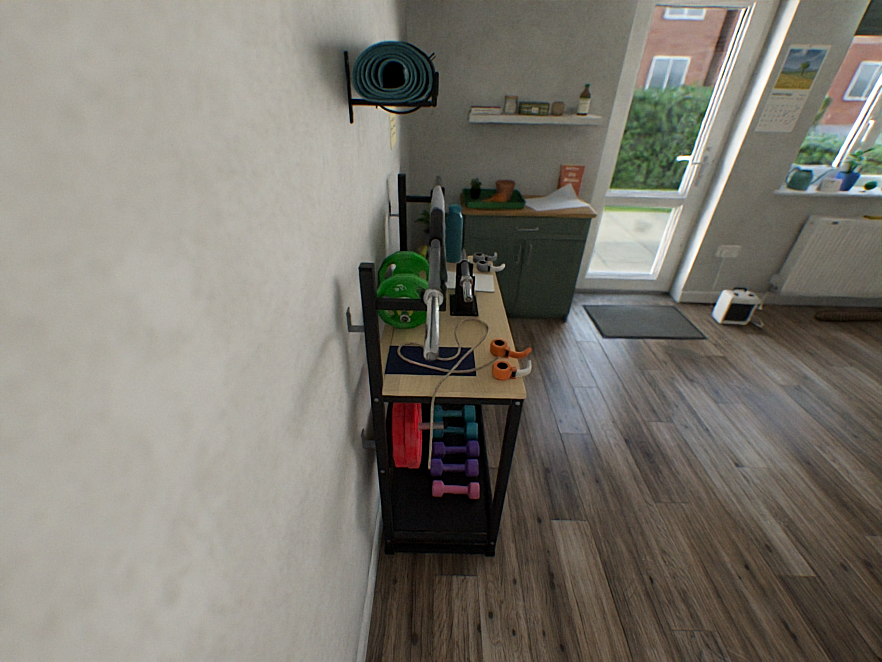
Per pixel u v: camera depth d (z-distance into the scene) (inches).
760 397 90.80
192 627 14.02
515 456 75.38
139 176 11.04
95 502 9.85
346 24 34.11
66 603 9.14
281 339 21.45
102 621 10.15
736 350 106.18
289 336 22.61
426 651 49.86
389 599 54.65
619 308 123.34
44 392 8.50
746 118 101.24
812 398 90.90
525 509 66.31
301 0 23.22
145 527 11.60
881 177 113.21
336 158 31.89
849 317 118.37
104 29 9.78
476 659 49.30
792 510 67.23
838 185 107.25
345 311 36.33
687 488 70.37
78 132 9.15
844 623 53.44
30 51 8.04
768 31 95.05
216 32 14.61
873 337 113.03
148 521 11.71
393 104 35.44
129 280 10.77
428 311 32.33
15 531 7.98
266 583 20.27
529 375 95.55
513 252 103.58
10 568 7.90
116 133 10.22
